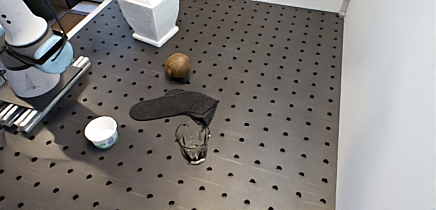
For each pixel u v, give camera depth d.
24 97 0.808
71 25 2.643
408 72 0.401
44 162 0.709
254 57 0.971
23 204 0.648
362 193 0.476
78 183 0.671
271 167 0.693
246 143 0.740
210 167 0.697
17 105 0.795
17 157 0.720
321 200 0.645
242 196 0.645
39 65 0.661
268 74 0.914
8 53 0.695
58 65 0.694
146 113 0.806
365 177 0.479
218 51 0.995
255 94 0.856
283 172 0.683
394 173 0.374
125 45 1.024
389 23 0.536
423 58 0.365
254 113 0.807
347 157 0.619
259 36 1.051
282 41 1.029
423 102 0.339
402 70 0.424
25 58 0.660
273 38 1.042
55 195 0.652
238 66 0.941
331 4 1.136
